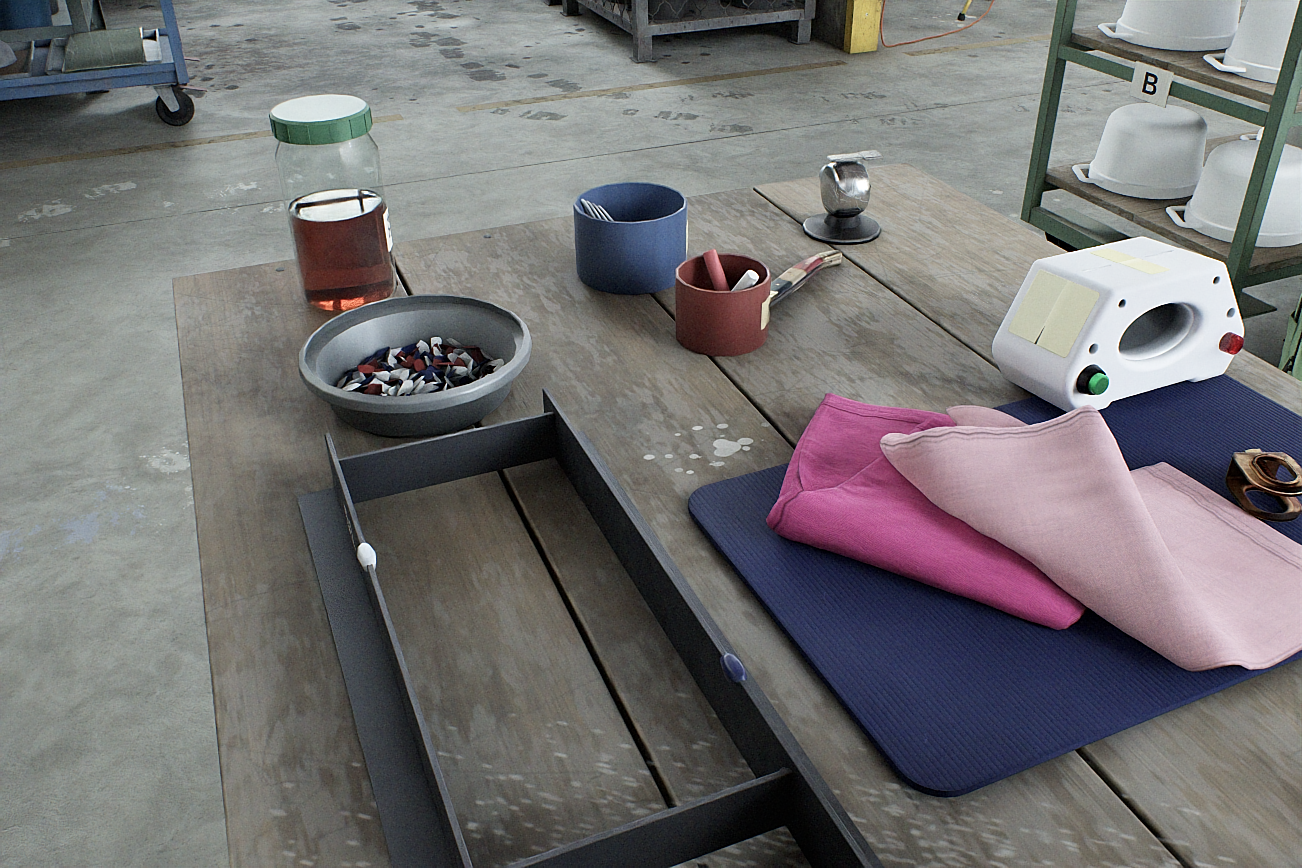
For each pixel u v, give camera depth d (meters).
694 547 0.619
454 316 0.799
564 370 0.788
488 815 0.469
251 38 5.008
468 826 0.465
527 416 0.737
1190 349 0.726
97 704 1.621
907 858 0.449
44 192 3.397
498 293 0.894
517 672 0.539
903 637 0.549
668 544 0.621
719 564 0.606
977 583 0.561
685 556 0.612
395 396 0.680
